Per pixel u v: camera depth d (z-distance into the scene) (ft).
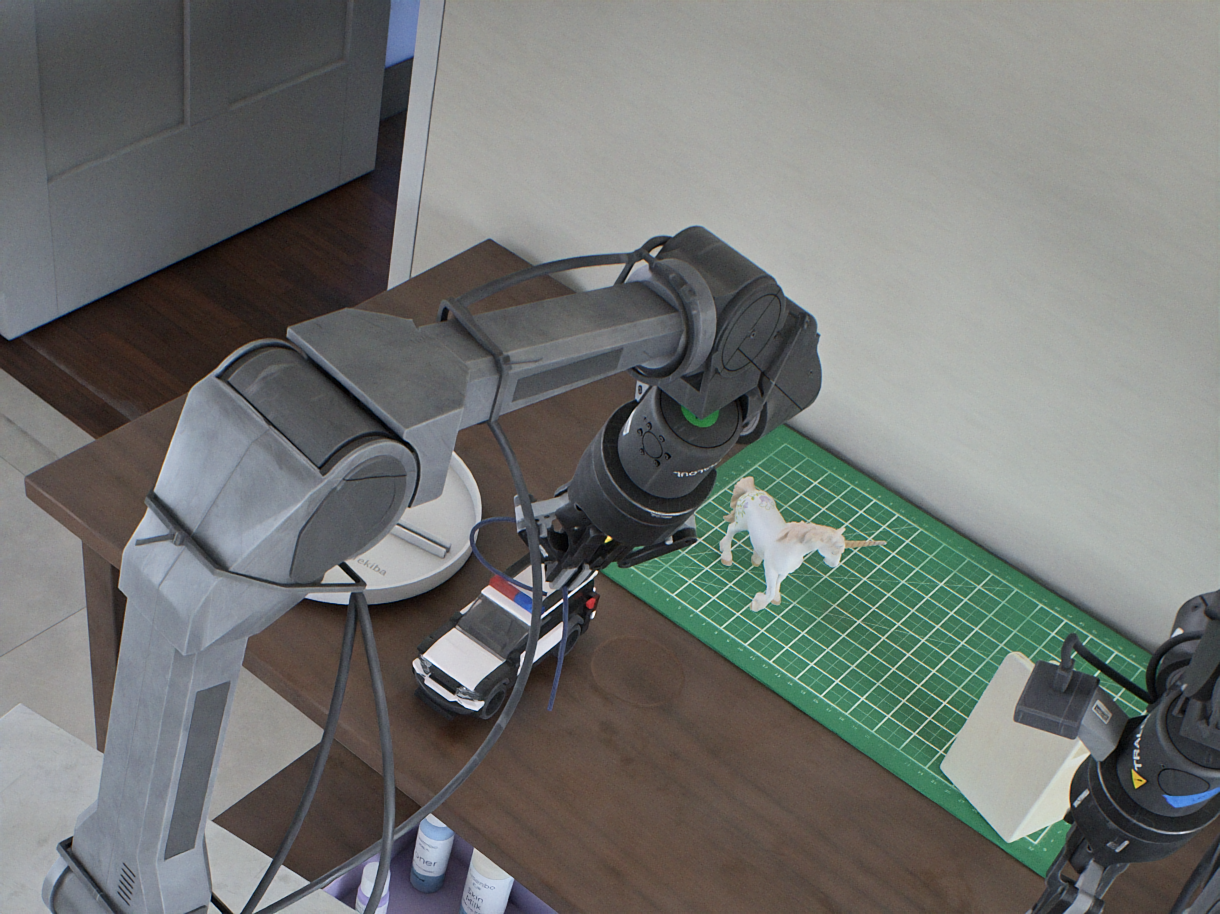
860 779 3.874
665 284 2.462
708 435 2.766
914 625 4.245
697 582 4.210
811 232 4.391
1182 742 2.651
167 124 8.227
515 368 2.232
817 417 4.726
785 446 4.641
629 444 2.854
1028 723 2.810
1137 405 4.056
